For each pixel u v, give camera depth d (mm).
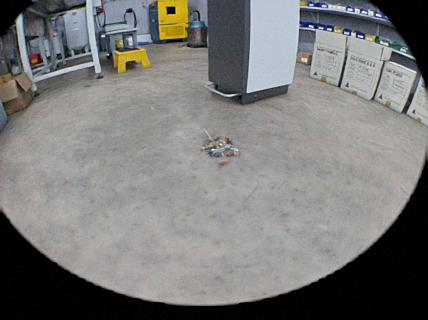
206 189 517
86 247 312
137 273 268
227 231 389
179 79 1396
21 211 357
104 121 868
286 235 359
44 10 1350
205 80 1360
